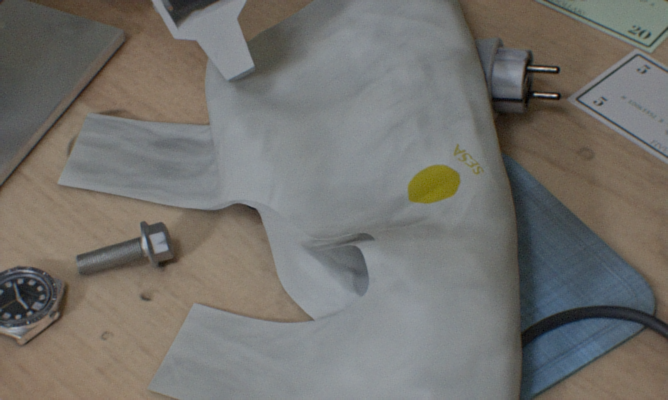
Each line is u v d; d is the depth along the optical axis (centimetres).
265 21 92.0
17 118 85.2
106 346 74.6
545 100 85.8
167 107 86.8
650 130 83.6
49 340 75.0
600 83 86.5
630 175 81.3
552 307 74.6
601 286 75.4
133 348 74.4
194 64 89.4
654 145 82.7
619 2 91.5
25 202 81.9
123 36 90.7
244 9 92.9
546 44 89.3
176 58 89.9
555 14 91.2
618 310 73.4
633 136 83.3
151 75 88.9
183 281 77.4
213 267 77.9
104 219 80.7
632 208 79.5
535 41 89.5
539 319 74.1
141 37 91.4
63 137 85.4
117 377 73.2
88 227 80.4
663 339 73.3
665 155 82.1
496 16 91.3
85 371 73.5
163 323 75.4
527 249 77.4
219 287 77.0
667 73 86.9
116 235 79.9
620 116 84.5
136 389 72.6
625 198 80.1
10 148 83.5
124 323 75.5
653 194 80.2
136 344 74.6
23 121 85.0
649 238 78.0
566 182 81.1
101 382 73.0
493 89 81.9
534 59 88.3
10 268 77.0
